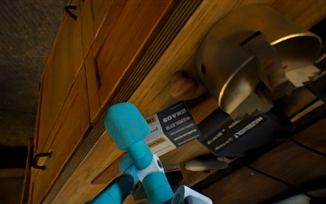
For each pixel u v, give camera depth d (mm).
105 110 270
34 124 1483
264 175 495
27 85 1194
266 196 481
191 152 420
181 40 179
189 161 452
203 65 188
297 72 172
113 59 298
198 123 322
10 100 1239
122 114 107
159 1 209
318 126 426
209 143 313
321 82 226
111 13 327
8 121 1375
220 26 170
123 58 254
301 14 198
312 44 152
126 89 232
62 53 683
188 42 183
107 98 273
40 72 1153
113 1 337
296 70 174
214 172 631
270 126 286
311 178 420
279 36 138
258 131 286
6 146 1583
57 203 422
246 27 154
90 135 296
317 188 412
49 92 749
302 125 462
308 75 169
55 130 499
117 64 266
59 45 784
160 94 231
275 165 480
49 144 529
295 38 139
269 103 171
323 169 410
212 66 174
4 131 1441
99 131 272
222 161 473
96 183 375
